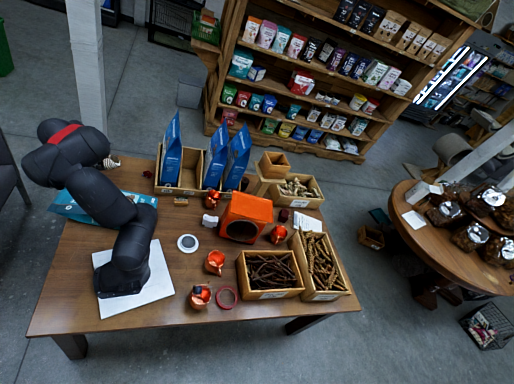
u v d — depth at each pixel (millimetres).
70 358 1357
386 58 3198
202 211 1473
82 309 970
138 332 1576
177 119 1259
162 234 1290
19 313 1442
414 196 2217
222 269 1277
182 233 1334
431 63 2911
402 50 2747
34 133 2289
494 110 7316
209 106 3295
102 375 1391
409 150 5211
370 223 3129
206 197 1452
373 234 2872
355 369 1887
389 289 2524
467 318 2465
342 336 2024
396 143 5218
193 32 2782
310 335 1939
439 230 2134
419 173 4503
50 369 1337
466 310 2704
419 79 3146
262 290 1152
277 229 1522
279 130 3415
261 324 1867
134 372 1445
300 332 1928
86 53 1750
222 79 2709
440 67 2970
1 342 1340
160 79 3664
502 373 2324
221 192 1536
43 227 1789
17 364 1308
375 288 2470
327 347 1924
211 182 1482
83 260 1084
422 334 2303
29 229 1749
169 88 3587
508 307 2979
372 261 2702
